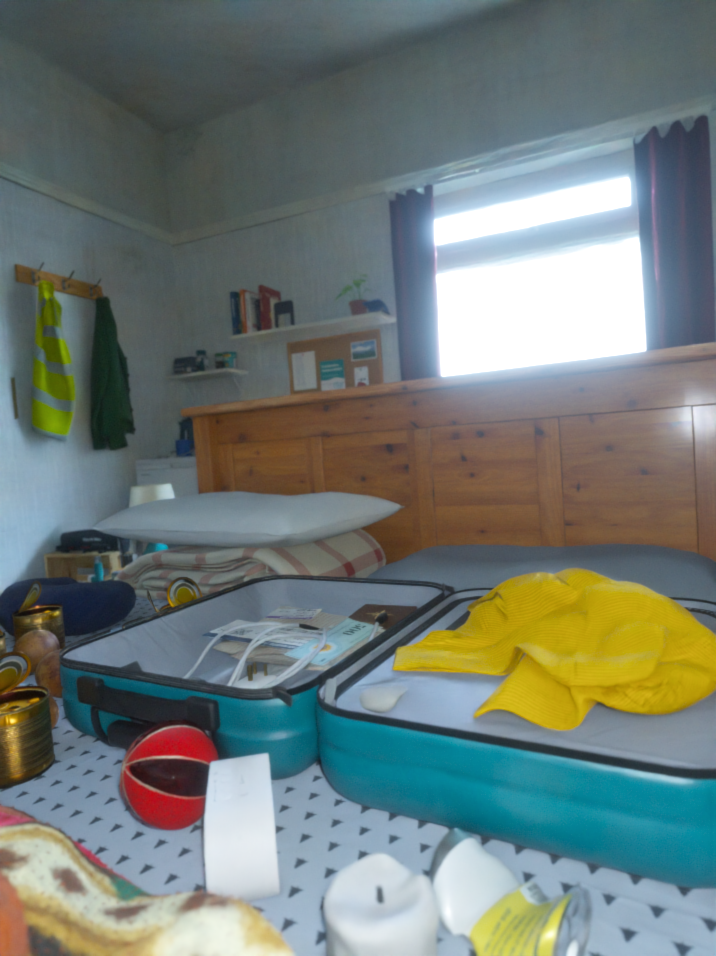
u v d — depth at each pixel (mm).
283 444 1933
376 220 3279
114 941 356
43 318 2886
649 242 2711
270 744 613
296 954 429
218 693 633
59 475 3000
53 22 2786
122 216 3426
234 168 3612
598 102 2806
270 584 1166
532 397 1541
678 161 2568
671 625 587
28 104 2933
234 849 453
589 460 1495
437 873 437
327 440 1854
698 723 517
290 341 3543
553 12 2856
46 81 3032
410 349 3139
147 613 1417
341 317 3402
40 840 421
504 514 1607
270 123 3495
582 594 675
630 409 1434
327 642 872
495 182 3142
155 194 3711
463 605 935
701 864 426
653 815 439
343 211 3352
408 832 555
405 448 1731
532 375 1480
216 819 467
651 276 2721
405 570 1223
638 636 562
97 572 2141
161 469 3335
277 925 456
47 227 3000
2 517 2720
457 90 3059
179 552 1549
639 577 1041
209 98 3462
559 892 470
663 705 522
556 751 468
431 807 523
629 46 2740
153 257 3671
